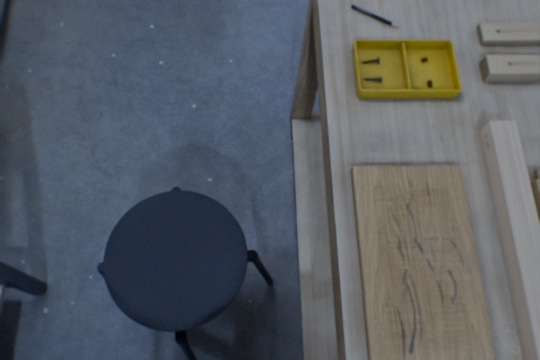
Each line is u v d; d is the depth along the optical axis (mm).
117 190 1757
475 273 852
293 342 1604
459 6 1085
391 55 1025
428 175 913
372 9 1070
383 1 1079
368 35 1045
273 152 1839
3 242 1672
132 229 1242
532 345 798
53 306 1607
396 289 836
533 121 991
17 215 1707
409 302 829
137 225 1247
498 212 900
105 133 1833
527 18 1082
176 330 1160
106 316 1604
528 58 1006
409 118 979
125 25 2006
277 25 2043
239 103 1905
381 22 1059
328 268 1516
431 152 955
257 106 1904
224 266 1222
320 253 1531
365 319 826
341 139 955
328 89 994
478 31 1055
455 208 893
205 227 1257
